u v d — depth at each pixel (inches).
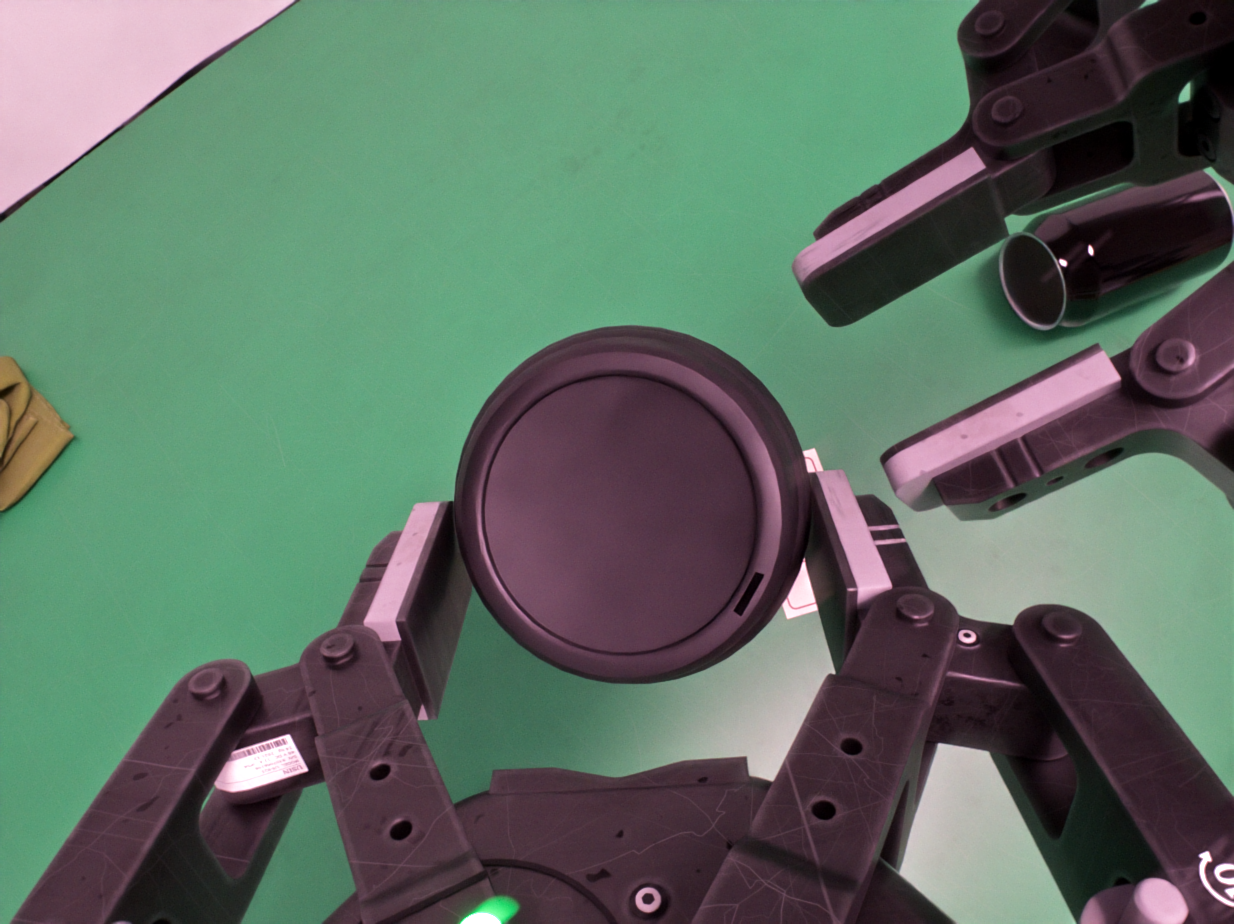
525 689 16.22
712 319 18.83
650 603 5.38
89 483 18.56
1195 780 3.23
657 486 5.35
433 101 21.83
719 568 5.27
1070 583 16.13
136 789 3.79
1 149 20.57
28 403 19.33
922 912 2.98
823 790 3.23
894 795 3.17
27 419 18.81
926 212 5.36
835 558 4.96
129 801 3.73
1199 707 15.07
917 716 3.50
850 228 5.63
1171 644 15.54
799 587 16.50
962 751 15.19
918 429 17.53
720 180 20.19
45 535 18.17
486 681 16.33
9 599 17.68
